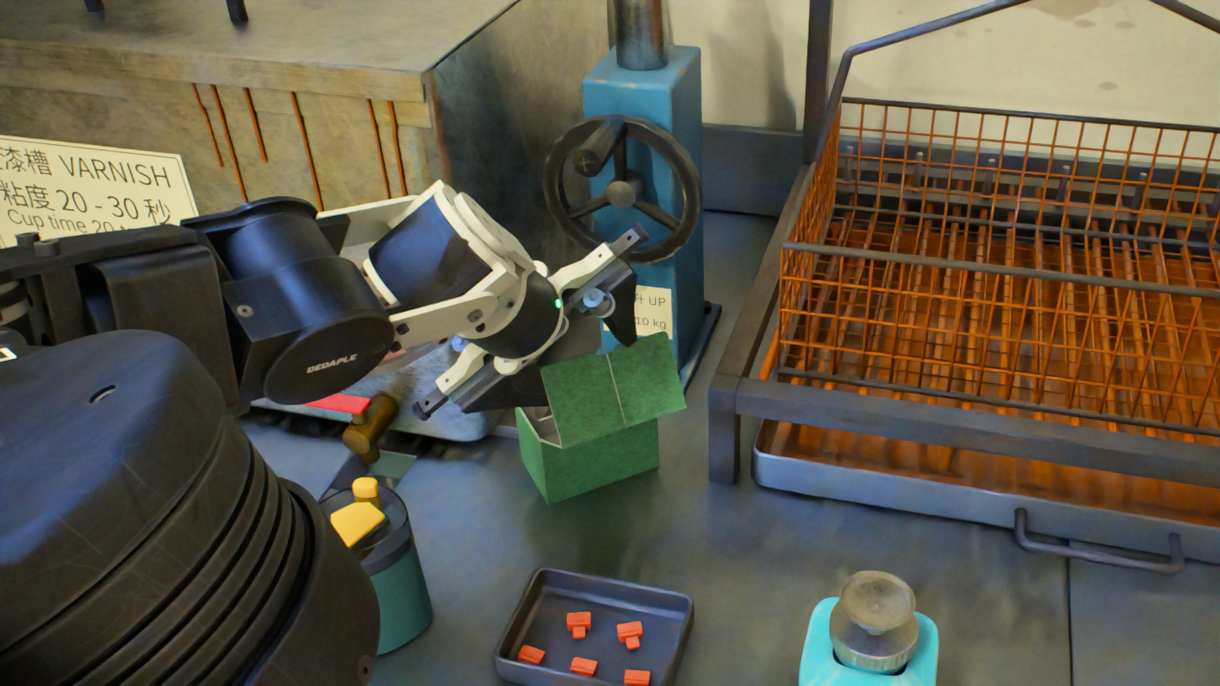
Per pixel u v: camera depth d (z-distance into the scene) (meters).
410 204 0.556
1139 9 0.964
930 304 0.711
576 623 0.690
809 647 0.605
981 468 0.814
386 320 0.486
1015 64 1.021
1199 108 0.998
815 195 0.847
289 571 0.238
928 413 0.736
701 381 0.920
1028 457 0.722
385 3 0.773
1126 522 0.730
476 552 0.759
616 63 0.812
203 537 0.216
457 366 0.646
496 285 0.538
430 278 0.527
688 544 0.760
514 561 0.751
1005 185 1.023
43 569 0.189
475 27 0.723
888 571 0.735
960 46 1.026
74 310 0.420
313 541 0.256
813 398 0.753
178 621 0.212
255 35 0.720
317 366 0.480
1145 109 1.011
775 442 0.844
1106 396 0.749
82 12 0.772
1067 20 0.986
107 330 0.420
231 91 0.706
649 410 0.729
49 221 0.824
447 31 0.718
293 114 0.703
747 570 0.739
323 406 0.795
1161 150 1.028
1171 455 0.694
